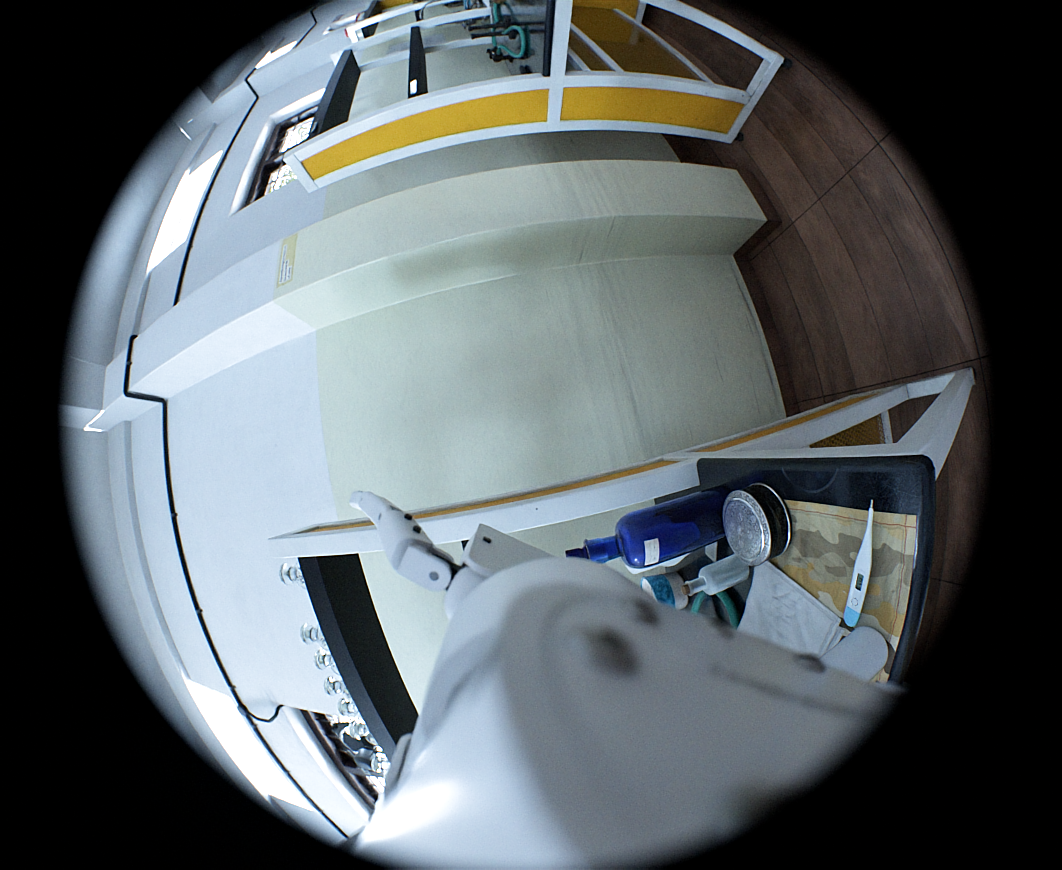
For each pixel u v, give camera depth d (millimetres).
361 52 1231
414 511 603
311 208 1026
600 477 606
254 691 796
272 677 814
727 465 364
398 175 1039
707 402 951
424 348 959
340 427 931
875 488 147
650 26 731
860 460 165
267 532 888
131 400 763
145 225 982
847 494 176
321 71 1210
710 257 1010
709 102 608
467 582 102
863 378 633
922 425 157
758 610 296
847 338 665
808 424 446
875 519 145
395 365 953
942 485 361
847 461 179
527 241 819
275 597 861
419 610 874
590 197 757
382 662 545
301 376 947
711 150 933
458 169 1041
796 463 242
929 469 100
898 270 410
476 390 947
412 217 745
